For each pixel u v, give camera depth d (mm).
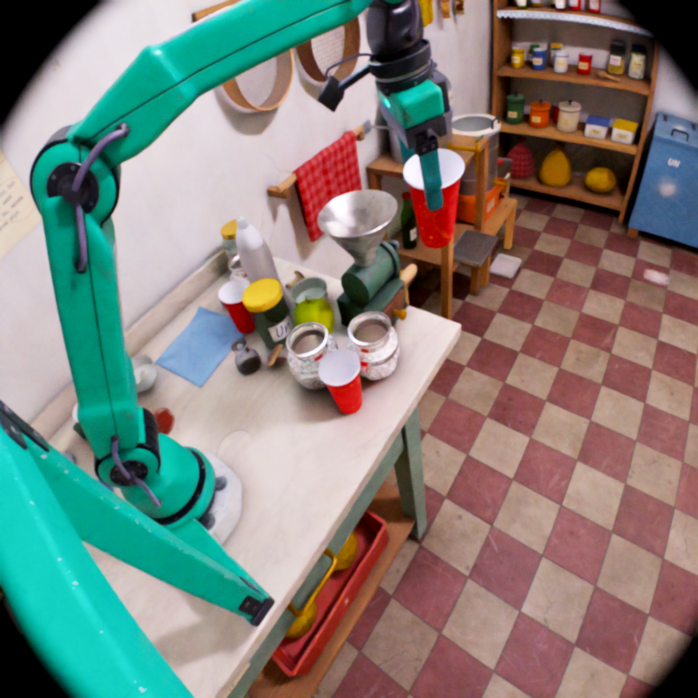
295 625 983
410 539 1379
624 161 2250
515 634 1127
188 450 602
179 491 538
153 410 839
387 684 1109
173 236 979
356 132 1305
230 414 791
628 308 1851
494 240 1705
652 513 1251
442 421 1659
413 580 1291
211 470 605
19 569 107
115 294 342
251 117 1041
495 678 1063
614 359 1682
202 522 590
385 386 762
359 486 652
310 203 1231
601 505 1313
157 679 93
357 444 693
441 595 1244
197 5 793
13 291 702
